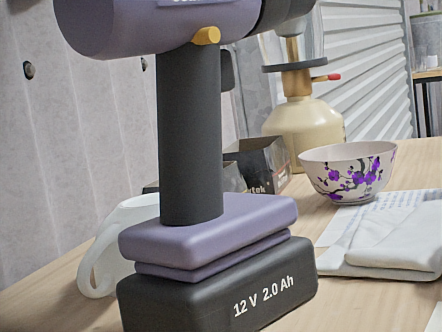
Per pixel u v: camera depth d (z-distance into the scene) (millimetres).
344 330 387
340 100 1762
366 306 416
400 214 580
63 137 664
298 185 780
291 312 422
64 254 622
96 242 479
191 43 377
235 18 390
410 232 516
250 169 728
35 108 641
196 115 380
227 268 390
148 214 492
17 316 479
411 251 449
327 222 612
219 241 373
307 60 826
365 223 559
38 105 644
